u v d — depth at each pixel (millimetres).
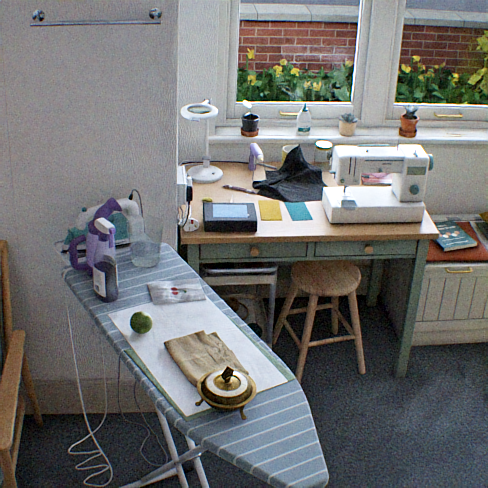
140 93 2846
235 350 2419
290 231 3334
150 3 2696
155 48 2774
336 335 4021
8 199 2985
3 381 2730
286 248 3373
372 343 3977
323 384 3711
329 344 3959
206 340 2436
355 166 3313
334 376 3761
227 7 3637
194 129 3796
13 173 2938
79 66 2774
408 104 3882
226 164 3820
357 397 3644
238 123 3916
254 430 2142
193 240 3268
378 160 3316
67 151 2921
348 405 3597
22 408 3119
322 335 4017
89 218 3059
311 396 3640
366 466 3287
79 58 2761
